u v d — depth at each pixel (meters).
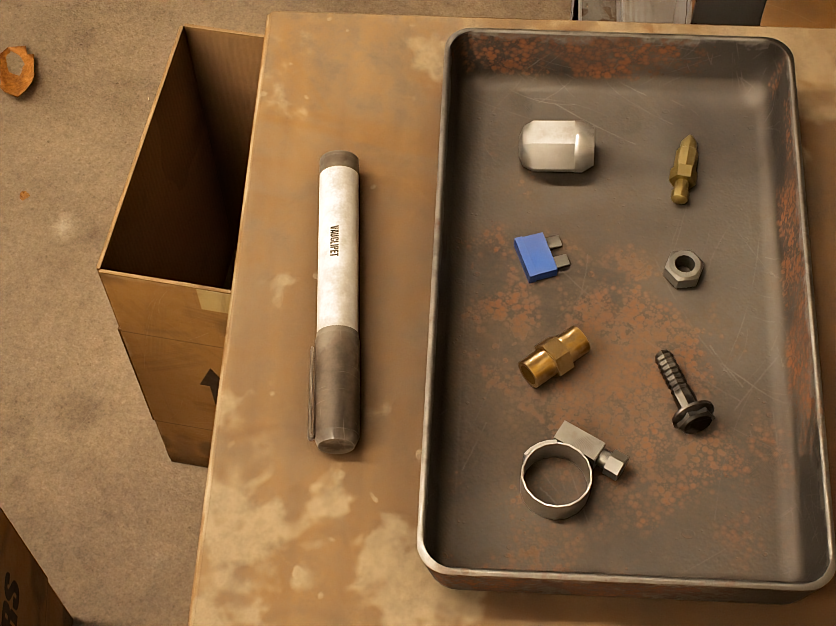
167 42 1.801
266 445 0.601
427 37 0.700
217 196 1.547
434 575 0.555
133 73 1.779
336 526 0.584
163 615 1.459
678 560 0.571
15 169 1.715
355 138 0.673
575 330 0.605
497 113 0.674
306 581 0.574
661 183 0.655
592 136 0.643
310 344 0.623
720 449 0.593
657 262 0.635
